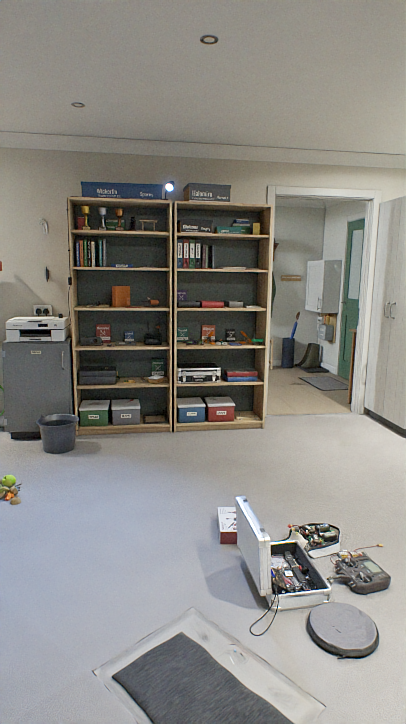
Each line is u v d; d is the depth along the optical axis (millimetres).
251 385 4405
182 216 4022
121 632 1770
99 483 3024
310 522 2580
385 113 3108
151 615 1860
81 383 3874
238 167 4027
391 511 2714
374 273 4382
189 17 1982
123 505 2741
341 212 6249
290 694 1517
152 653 1660
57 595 1968
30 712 1443
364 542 2393
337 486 3029
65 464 3317
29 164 3769
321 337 6595
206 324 4230
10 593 1976
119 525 2523
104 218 3927
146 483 3034
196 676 1568
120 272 4028
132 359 4184
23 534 2423
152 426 3984
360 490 2976
